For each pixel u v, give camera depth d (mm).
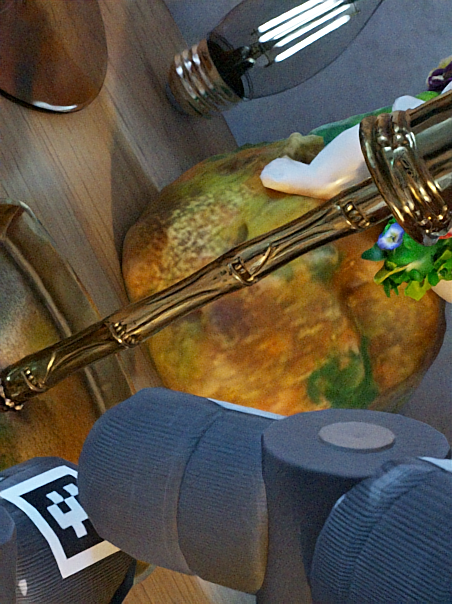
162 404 174
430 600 139
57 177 412
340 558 150
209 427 170
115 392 379
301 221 302
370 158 281
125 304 417
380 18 514
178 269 405
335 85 528
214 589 397
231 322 397
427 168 279
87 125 440
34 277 374
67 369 335
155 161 470
